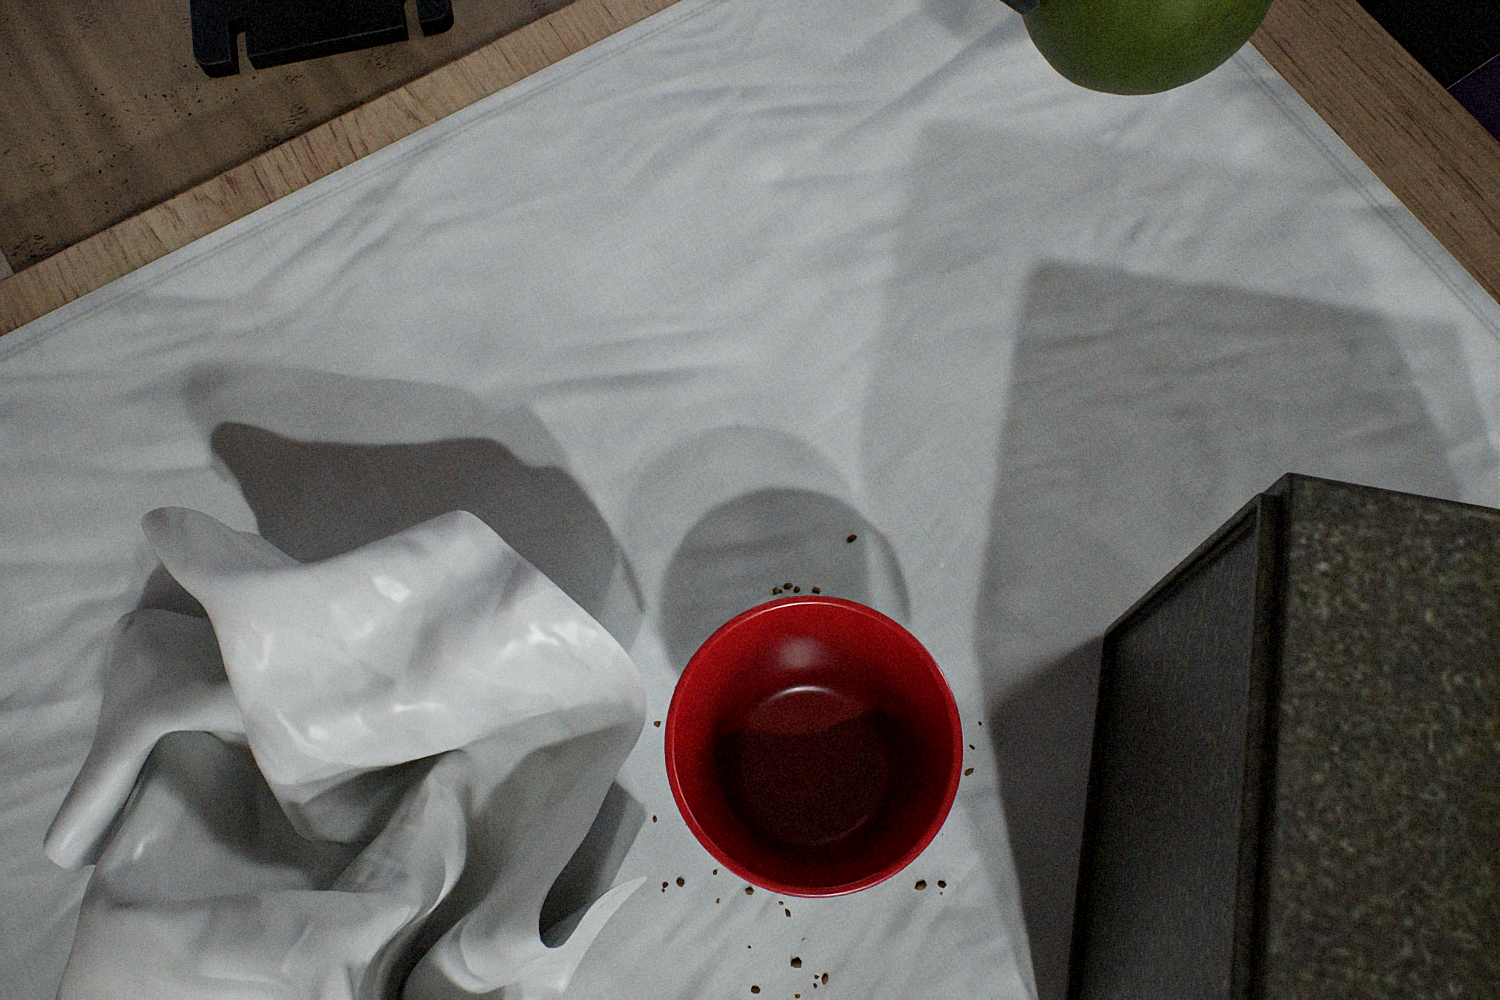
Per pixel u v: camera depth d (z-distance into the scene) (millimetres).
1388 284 441
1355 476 415
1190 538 409
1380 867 228
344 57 579
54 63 582
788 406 430
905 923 368
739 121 475
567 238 458
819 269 450
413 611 350
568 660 351
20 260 543
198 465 428
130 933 308
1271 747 239
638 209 462
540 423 431
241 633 330
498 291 450
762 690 385
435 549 355
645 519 417
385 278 454
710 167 467
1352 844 230
